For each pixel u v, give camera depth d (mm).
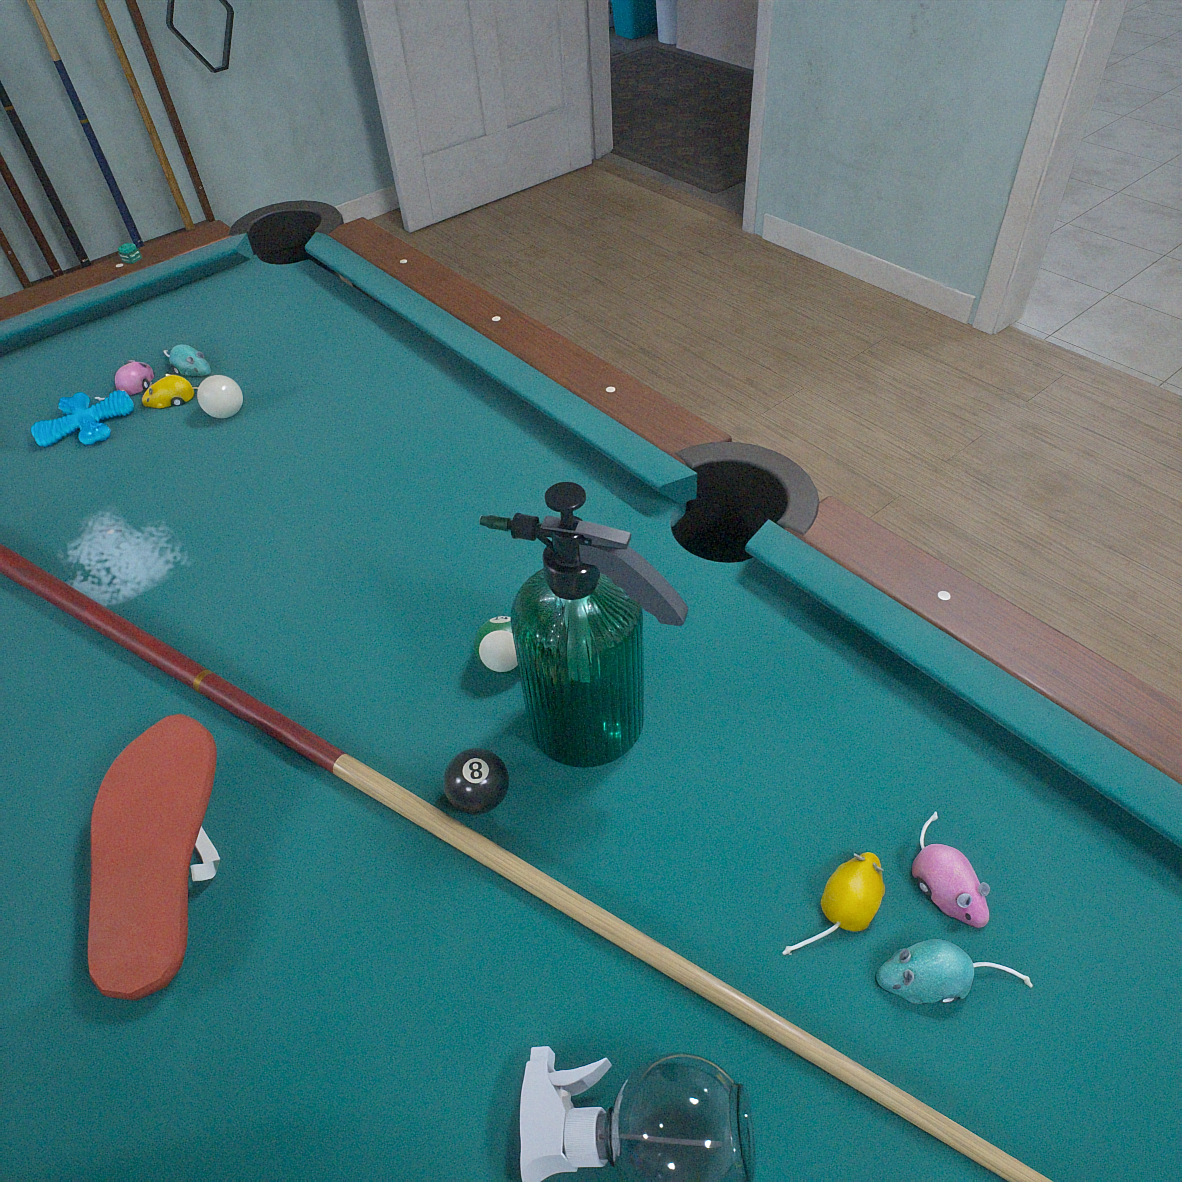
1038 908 710
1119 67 3987
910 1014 662
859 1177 595
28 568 1006
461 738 850
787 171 2882
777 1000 674
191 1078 660
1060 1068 632
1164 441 2245
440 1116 634
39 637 969
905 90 2448
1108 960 680
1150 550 1996
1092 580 1946
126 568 1035
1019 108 2246
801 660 890
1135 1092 620
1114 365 2475
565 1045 661
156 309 1444
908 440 2304
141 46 2623
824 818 773
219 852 783
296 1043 672
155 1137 635
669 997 680
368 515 1075
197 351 1310
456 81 3061
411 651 926
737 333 2691
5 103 2438
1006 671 821
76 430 1228
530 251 3120
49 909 756
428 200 3227
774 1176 598
